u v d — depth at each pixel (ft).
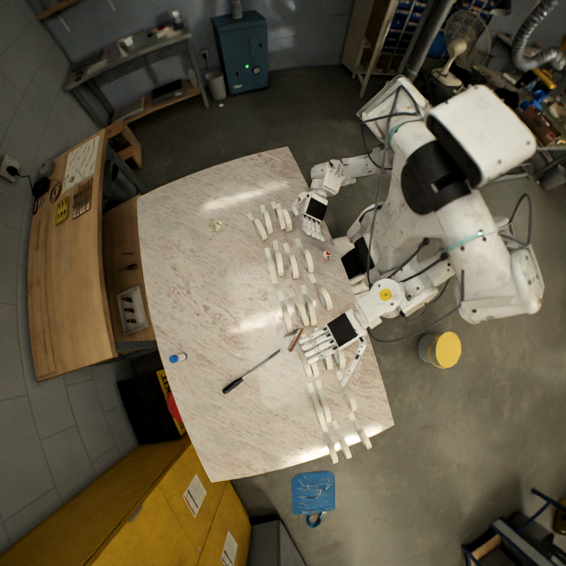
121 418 3.579
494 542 3.220
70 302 2.300
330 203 5.672
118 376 4.097
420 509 3.998
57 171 2.772
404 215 1.326
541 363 4.819
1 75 1.702
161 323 2.411
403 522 3.923
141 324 4.344
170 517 1.908
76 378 2.884
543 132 3.368
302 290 2.510
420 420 4.599
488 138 0.531
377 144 6.204
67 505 1.539
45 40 2.528
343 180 2.318
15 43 1.816
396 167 1.186
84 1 2.443
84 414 2.713
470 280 0.941
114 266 4.602
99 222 2.594
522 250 0.792
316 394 2.294
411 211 1.224
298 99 6.607
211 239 2.613
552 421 4.357
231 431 2.190
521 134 0.464
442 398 4.704
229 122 6.296
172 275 2.522
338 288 2.521
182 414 2.209
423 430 4.538
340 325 1.805
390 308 1.497
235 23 3.926
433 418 4.598
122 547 1.126
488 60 6.324
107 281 4.527
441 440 4.455
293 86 6.807
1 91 1.764
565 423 4.301
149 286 2.492
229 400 2.264
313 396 2.251
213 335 2.401
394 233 1.561
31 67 2.297
